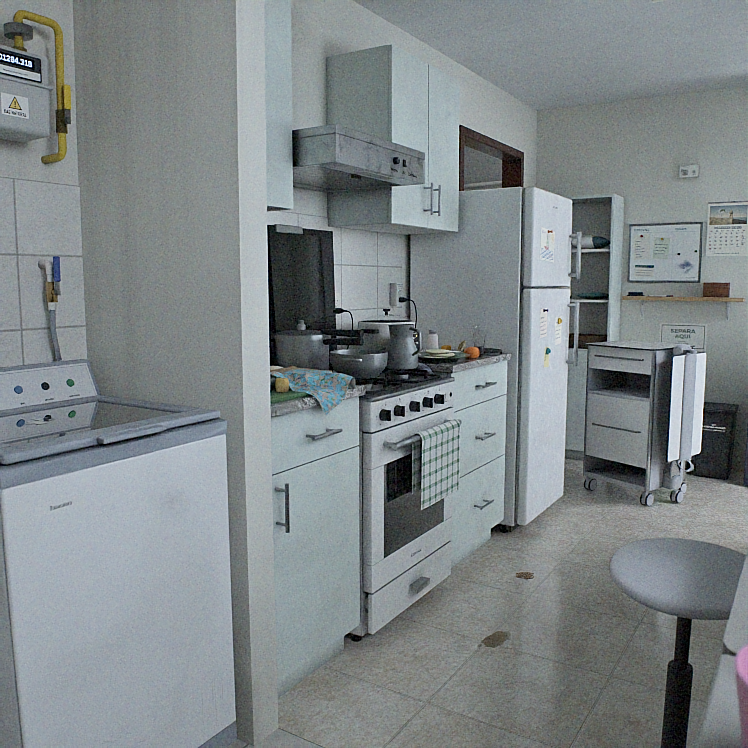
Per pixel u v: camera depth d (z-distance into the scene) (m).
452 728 1.926
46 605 1.322
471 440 2.983
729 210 4.430
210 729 1.723
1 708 1.327
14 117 1.664
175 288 1.819
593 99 4.697
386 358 2.406
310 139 2.262
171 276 1.823
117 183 1.900
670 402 3.700
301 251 2.862
